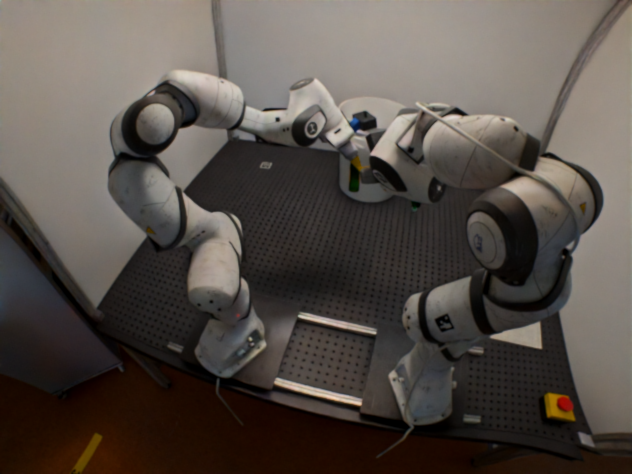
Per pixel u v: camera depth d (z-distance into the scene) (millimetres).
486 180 391
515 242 299
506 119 357
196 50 1284
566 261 336
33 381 1217
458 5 1035
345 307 1060
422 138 535
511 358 894
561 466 1181
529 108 1225
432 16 1103
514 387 823
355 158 932
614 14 904
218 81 597
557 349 895
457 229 1310
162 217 572
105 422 1332
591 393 737
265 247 1244
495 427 745
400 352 915
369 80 1401
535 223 297
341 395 834
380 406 802
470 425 760
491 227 318
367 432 1378
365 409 798
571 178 318
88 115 832
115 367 1561
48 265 1060
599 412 704
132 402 1430
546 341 921
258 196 1456
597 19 936
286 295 1093
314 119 770
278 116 800
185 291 1098
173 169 1378
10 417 1321
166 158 1309
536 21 982
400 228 1314
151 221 567
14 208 634
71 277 863
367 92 1445
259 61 1465
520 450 897
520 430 729
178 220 594
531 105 1211
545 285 343
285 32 1329
